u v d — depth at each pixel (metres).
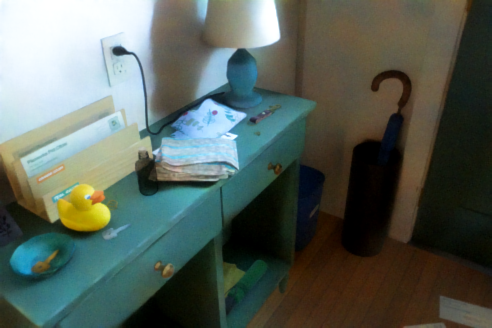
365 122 1.724
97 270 0.689
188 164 0.873
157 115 1.168
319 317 1.543
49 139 0.852
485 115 1.457
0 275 0.685
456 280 1.674
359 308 1.572
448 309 1.558
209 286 1.140
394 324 1.511
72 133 0.858
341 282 1.679
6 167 0.796
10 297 0.646
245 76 1.162
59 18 0.848
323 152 1.910
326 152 1.901
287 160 1.205
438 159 1.623
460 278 1.682
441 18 1.379
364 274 1.711
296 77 1.815
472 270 1.715
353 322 1.522
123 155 0.894
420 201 1.735
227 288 1.454
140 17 1.020
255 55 1.501
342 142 1.829
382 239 1.765
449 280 1.674
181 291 1.242
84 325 0.701
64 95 0.908
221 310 1.169
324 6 1.604
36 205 0.793
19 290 0.658
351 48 1.618
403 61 1.529
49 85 0.872
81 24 0.893
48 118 0.892
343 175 1.904
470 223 1.666
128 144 0.945
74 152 0.862
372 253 1.778
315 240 1.884
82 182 0.823
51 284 0.666
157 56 1.104
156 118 1.168
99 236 0.758
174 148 0.916
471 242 1.700
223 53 1.339
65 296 0.646
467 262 1.747
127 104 1.065
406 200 1.755
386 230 1.777
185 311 1.285
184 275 1.190
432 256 1.786
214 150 0.908
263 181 1.113
